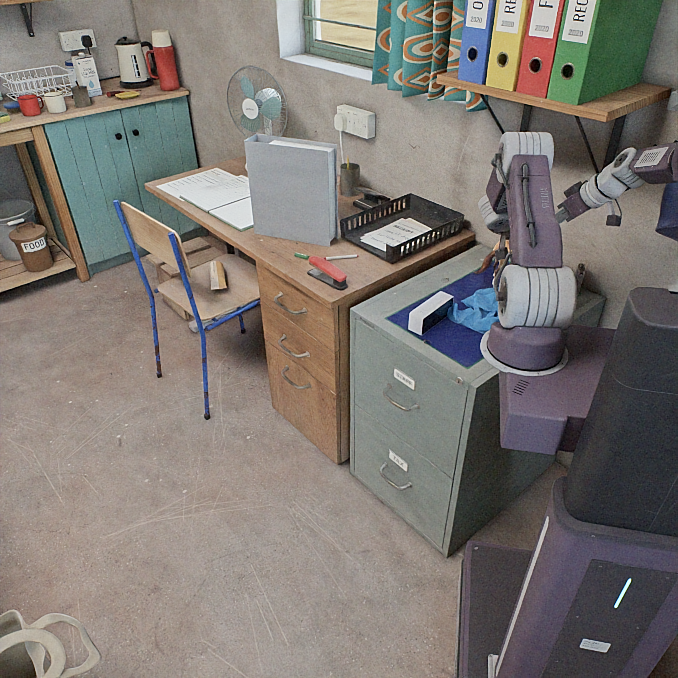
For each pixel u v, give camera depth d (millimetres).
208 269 2412
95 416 2346
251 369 2571
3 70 2962
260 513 1957
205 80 2933
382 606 1689
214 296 2242
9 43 2928
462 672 1313
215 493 2026
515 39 1276
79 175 2936
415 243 1823
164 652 1593
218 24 2646
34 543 1875
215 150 3151
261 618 1666
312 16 2358
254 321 2871
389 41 1838
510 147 1005
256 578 1767
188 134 3220
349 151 2305
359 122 2133
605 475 796
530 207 949
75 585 1756
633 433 742
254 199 1905
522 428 883
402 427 1698
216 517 1946
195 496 2017
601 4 1118
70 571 1794
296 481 2065
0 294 3110
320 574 1774
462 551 1831
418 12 1643
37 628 1361
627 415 727
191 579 1767
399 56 1771
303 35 2429
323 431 2053
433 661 1564
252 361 2617
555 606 979
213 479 2076
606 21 1158
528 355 925
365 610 1680
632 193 1512
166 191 2295
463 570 1584
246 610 1686
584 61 1181
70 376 2551
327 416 1980
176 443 2220
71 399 2430
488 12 1298
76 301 3043
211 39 2740
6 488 2057
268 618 1666
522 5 1233
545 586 960
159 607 1697
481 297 1661
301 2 2355
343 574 1773
